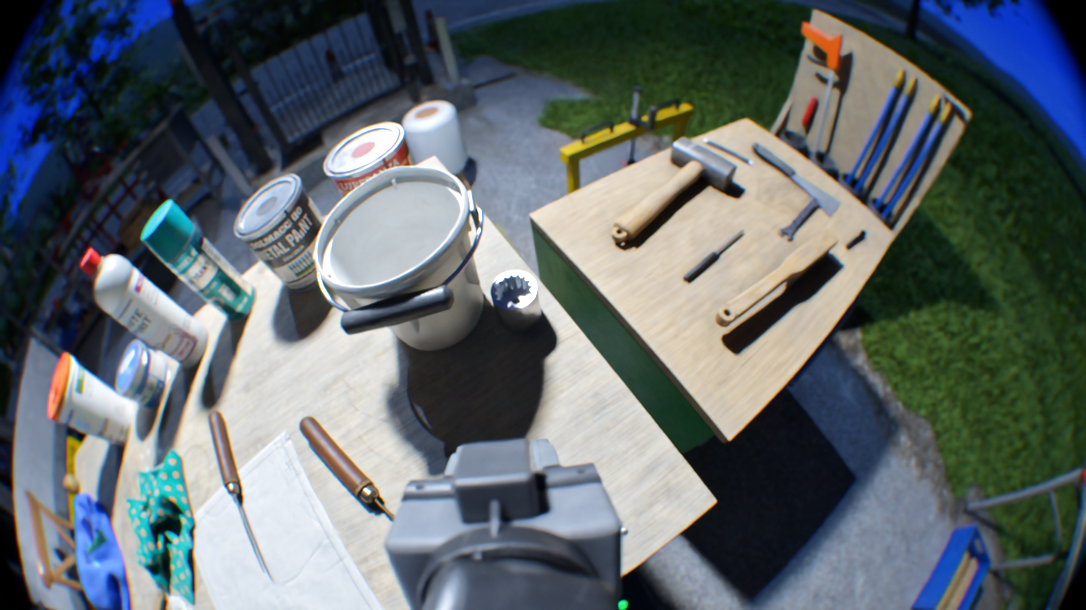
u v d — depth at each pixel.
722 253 0.494
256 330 0.400
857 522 0.792
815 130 0.957
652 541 0.257
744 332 0.429
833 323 0.420
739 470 0.966
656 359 0.435
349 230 0.304
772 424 1.022
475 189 1.686
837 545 0.772
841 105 0.803
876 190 0.853
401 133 0.372
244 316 0.411
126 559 0.205
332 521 0.278
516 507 0.129
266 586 0.235
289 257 0.367
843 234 0.500
